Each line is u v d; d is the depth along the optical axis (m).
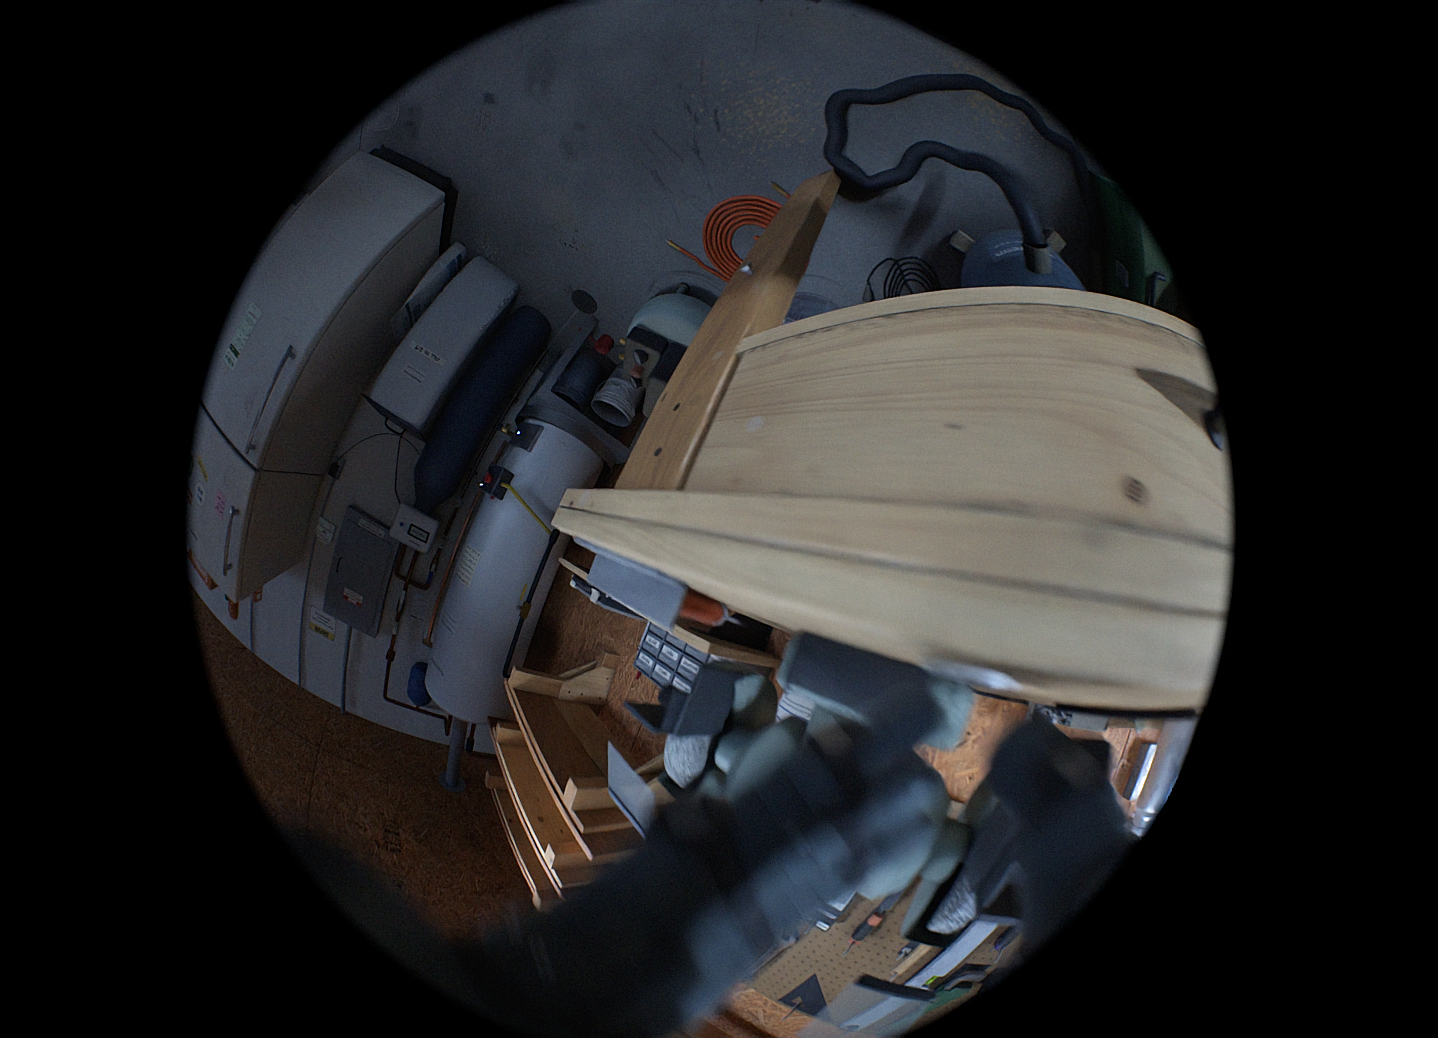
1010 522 0.056
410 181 0.309
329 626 0.795
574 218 0.713
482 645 1.049
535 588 1.140
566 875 0.397
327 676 0.734
